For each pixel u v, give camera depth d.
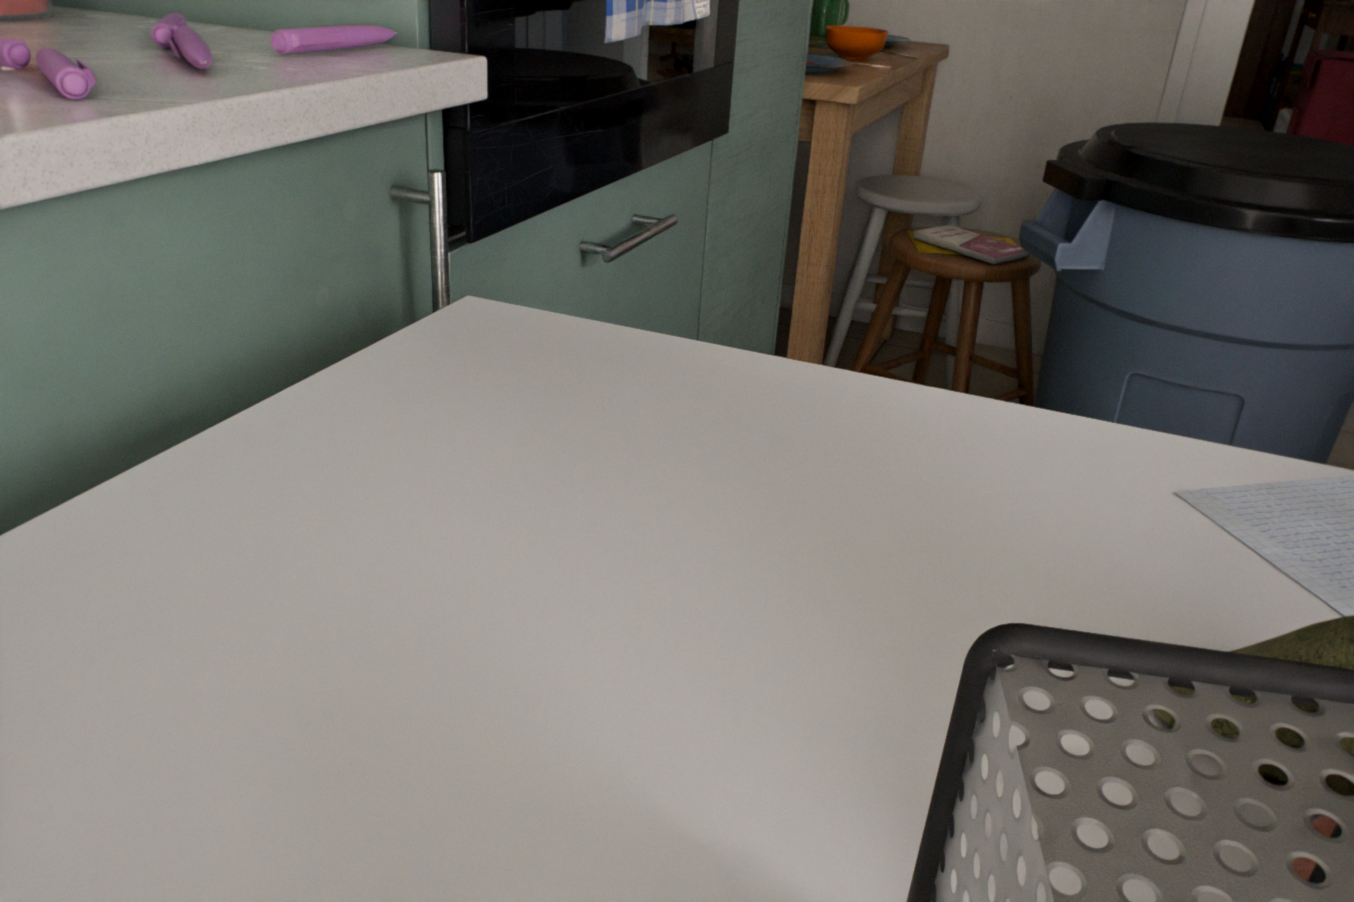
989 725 0.207
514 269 0.960
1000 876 0.192
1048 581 0.434
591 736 0.337
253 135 0.581
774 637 0.389
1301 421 1.576
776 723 0.348
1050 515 0.483
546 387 0.579
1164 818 0.177
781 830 0.307
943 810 0.231
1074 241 1.584
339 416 0.532
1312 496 0.514
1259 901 0.165
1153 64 2.528
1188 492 0.510
